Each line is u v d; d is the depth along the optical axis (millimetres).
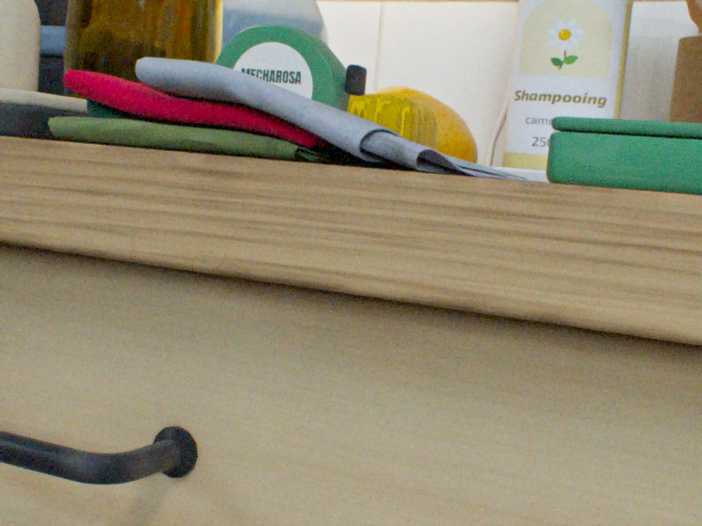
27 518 391
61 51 617
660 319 253
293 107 311
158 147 353
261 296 341
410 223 282
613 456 291
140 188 322
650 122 297
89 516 377
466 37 864
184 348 356
